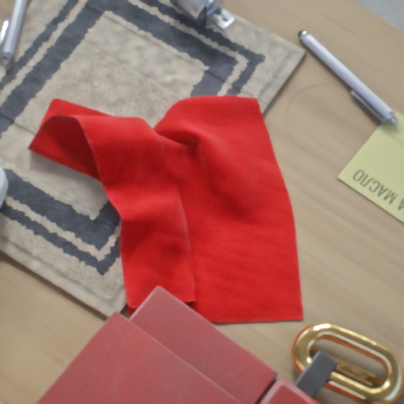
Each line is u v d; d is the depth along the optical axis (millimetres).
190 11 764
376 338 687
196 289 695
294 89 767
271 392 592
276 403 589
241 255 707
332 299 697
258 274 702
